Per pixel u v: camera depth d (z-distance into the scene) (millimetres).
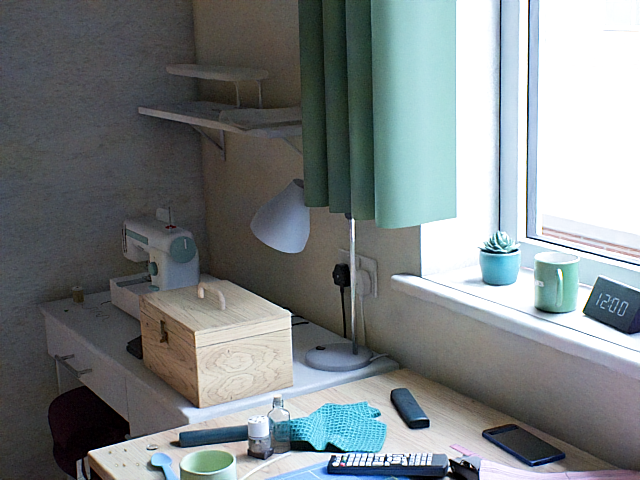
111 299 2744
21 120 2703
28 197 2749
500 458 1751
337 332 2494
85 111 2789
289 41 2480
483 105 2173
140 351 2322
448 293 2042
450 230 2186
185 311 2127
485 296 2014
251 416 1963
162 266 2478
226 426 1921
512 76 2151
